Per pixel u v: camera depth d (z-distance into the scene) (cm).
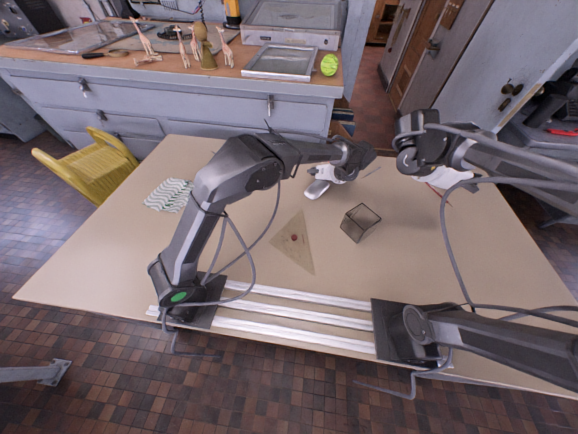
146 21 139.5
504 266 57.8
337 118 115.1
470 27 154.1
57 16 157.6
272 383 100.6
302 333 44.6
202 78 84.9
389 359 41.7
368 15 136.6
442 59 183.8
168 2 144.9
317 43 108.2
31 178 184.6
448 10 181.9
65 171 78.8
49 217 158.8
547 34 91.9
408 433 91.4
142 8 150.9
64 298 49.9
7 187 177.1
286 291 50.1
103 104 104.6
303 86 81.9
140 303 49.6
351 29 138.1
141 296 50.6
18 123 210.3
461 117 137.2
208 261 56.6
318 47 109.5
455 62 154.8
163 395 97.2
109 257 56.7
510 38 109.4
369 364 106.2
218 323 45.5
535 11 98.5
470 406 97.4
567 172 15.7
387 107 288.9
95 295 50.5
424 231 64.6
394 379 102.8
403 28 284.8
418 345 36.4
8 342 109.0
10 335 110.9
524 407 97.8
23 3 139.8
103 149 100.6
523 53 101.4
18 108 209.1
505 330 22.6
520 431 92.9
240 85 85.0
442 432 91.9
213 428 90.9
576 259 147.0
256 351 108.5
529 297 52.7
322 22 111.3
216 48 105.0
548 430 93.4
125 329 113.5
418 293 52.6
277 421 92.6
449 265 57.6
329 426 92.0
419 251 60.1
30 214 160.2
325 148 40.0
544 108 107.8
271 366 104.7
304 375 102.8
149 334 112.2
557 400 99.8
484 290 53.5
